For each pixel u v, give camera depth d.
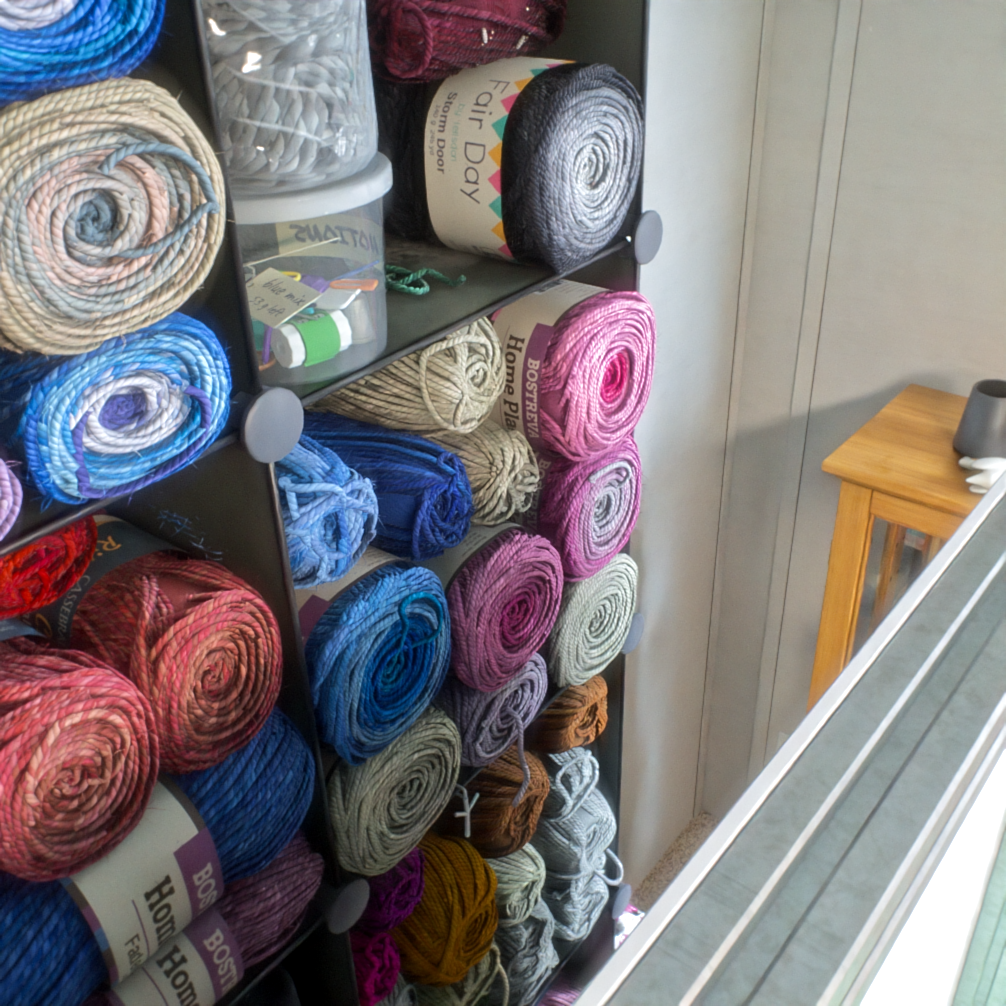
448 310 0.564
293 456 0.531
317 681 0.538
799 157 1.578
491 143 0.561
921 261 1.535
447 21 0.546
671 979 0.252
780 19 1.510
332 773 0.591
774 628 1.979
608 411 0.669
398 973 0.733
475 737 0.673
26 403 0.365
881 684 0.338
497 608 0.632
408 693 0.594
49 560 0.471
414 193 0.619
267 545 0.499
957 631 0.366
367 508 0.546
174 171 0.374
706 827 2.276
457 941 0.723
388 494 0.583
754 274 1.703
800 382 1.730
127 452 0.405
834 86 1.500
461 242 0.611
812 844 0.295
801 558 1.881
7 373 0.368
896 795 0.299
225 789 0.503
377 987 0.695
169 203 0.379
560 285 0.665
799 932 0.262
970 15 1.366
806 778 0.305
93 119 0.342
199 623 0.472
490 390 0.621
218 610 0.481
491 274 0.610
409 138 0.605
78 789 0.443
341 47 0.431
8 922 0.437
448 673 0.679
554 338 0.628
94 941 0.461
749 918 0.268
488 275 0.608
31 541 0.385
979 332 1.529
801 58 1.516
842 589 1.496
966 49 1.385
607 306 0.633
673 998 0.248
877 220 1.548
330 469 0.527
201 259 0.391
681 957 0.257
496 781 0.779
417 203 0.616
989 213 1.453
